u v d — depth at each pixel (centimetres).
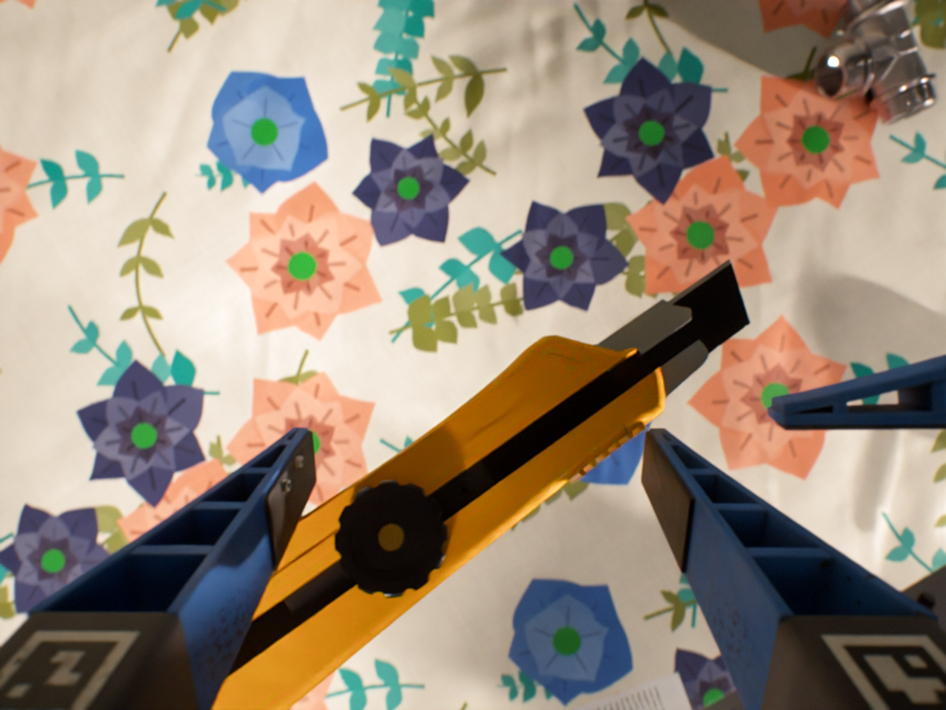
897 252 40.6
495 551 40.6
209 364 40.9
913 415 10.2
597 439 14.7
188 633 9.0
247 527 11.2
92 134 41.2
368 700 40.5
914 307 40.6
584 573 40.5
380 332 40.8
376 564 13.0
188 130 41.1
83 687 7.5
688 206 40.8
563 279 40.8
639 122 40.9
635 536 40.5
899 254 40.6
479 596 40.5
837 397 10.6
